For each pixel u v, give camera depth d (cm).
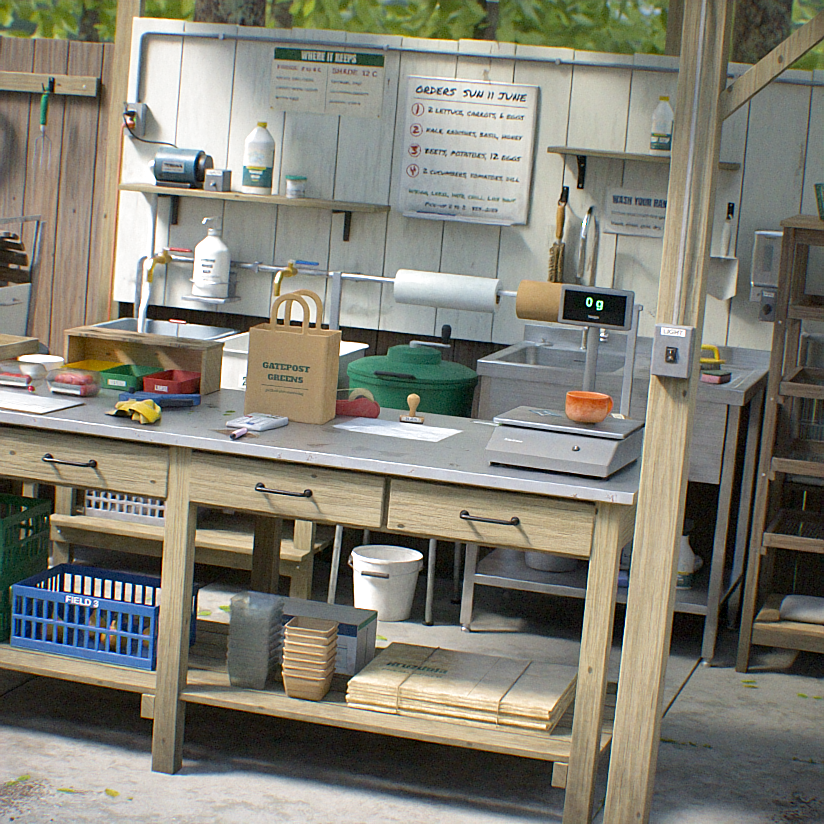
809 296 688.0
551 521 497.3
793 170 705.7
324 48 745.2
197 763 544.7
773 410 657.0
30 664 543.3
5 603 589.8
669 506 457.0
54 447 530.4
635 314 556.7
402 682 530.0
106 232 779.0
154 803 512.2
